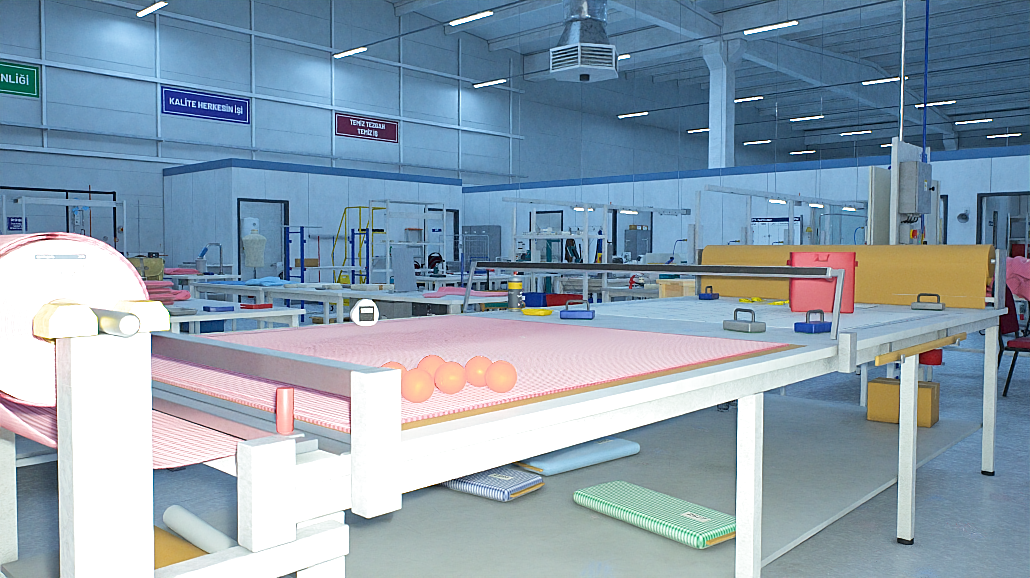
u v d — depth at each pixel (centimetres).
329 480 113.4
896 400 407.5
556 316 345.3
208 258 1613.2
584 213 772.8
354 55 2097.9
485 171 2438.2
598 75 1158.3
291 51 1971.3
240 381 168.5
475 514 265.8
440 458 128.8
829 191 1534.5
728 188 972.8
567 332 270.8
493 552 232.5
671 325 305.7
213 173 1588.9
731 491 292.2
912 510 310.3
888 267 427.7
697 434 382.5
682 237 1759.3
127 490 84.7
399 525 255.0
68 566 82.6
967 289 403.4
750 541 210.8
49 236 93.8
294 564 100.4
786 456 342.1
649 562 225.5
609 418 162.5
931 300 414.4
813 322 280.6
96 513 82.5
